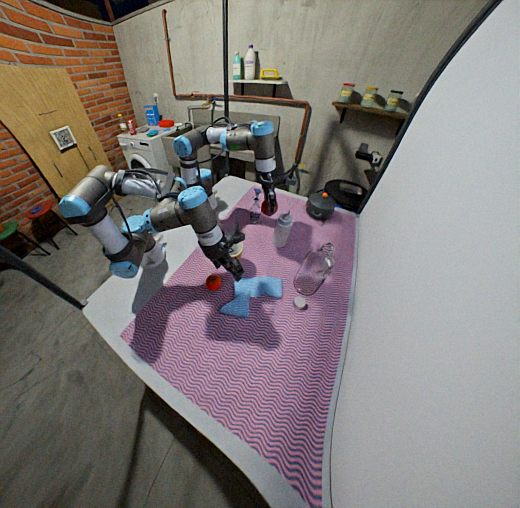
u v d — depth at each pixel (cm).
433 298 25.2
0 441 73.3
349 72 101.4
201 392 40.3
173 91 172.7
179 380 42.3
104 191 41.5
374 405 26.8
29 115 127.6
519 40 29.1
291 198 102.7
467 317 19.5
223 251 42.3
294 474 29.3
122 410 79.7
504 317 16.8
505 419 15.3
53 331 107.8
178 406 37.8
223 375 43.5
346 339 48.6
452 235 25.9
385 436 23.0
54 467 67.3
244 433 33.8
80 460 67.7
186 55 145.8
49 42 125.8
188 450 69.6
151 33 144.6
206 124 183.6
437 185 33.6
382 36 83.1
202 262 71.5
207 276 66.8
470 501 16.1
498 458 15.2
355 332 46.4
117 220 200.8
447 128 35.3
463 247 23.2
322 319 53.7
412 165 47.6
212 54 135.7
